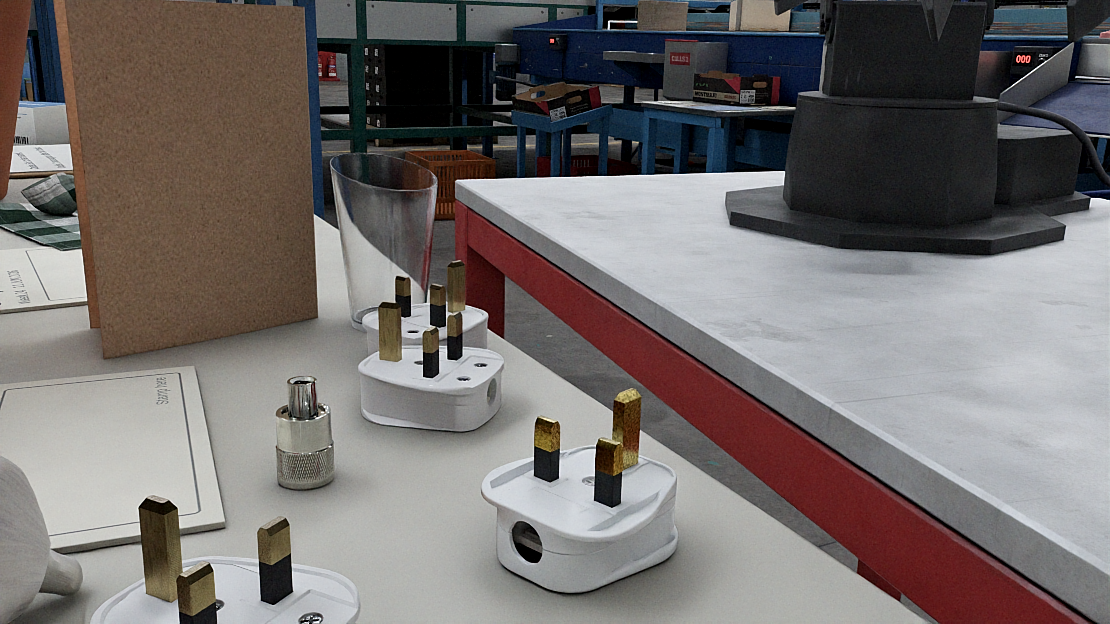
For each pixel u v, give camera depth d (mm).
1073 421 326
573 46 5395
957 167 605
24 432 352
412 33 5847
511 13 6097
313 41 3835
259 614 219
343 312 516
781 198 702
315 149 3940
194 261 452
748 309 449
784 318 436
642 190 782
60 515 294
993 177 632
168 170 435
